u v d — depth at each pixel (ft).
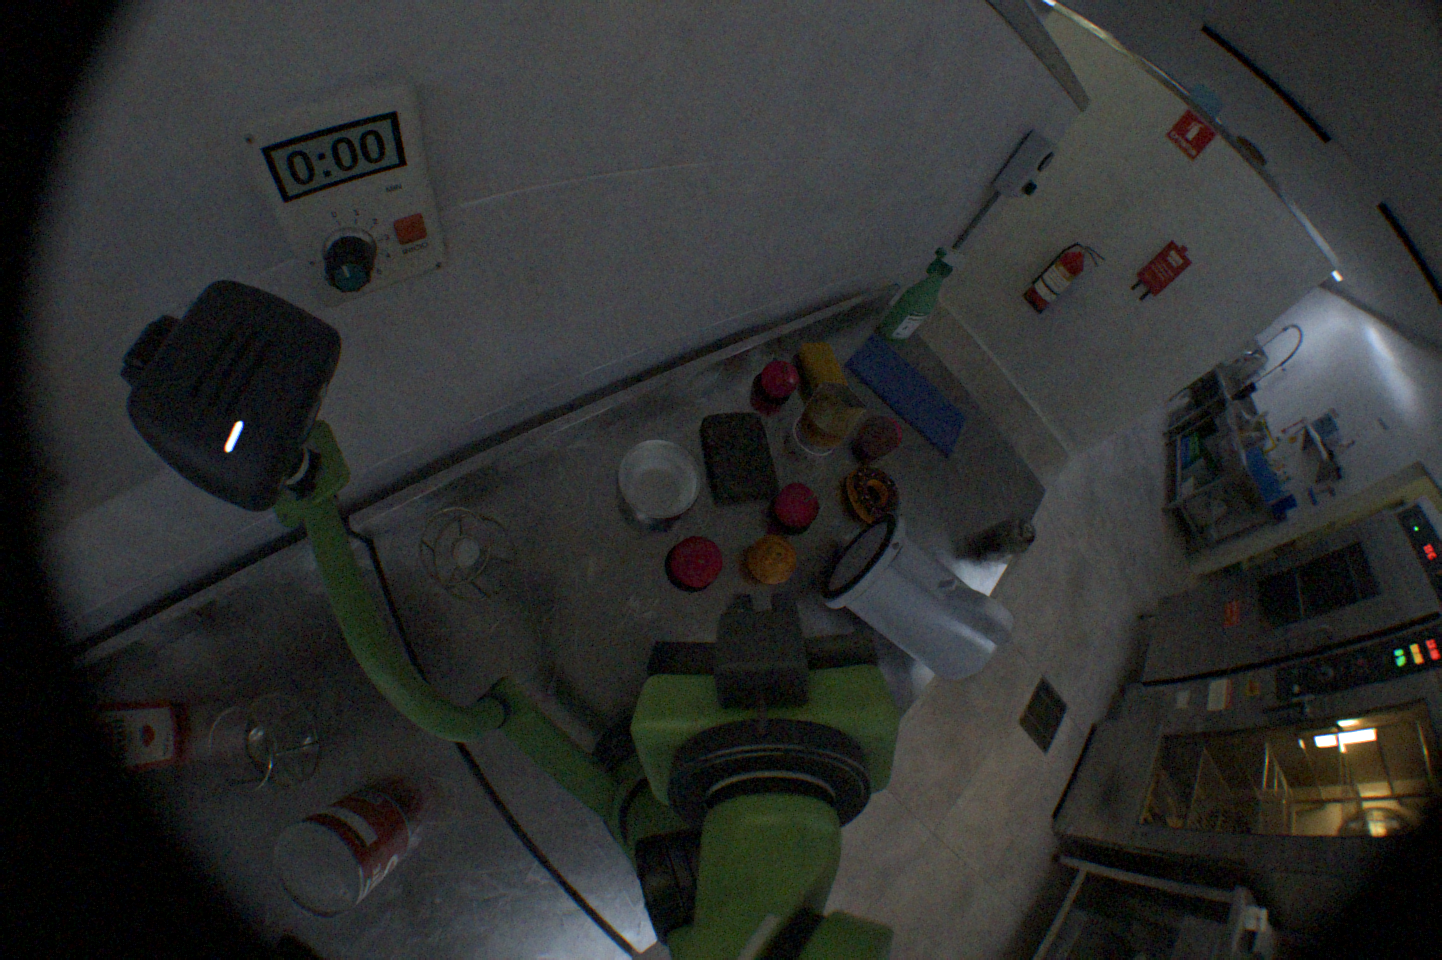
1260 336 12.228
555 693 1.206
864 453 2.461
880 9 1.083
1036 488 2.871
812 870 0.194
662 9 0.746
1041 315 7.748
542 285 1.250
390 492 1.355
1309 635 2.412
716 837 0.233
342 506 1.152
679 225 1.481
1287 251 3.624
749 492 1.978
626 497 1.637
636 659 1.415
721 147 1.282
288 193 0.393
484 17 0.513
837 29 1.085
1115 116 5.080
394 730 0.823
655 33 0.795
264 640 0.700
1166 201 5.030
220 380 0.220
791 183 1.688
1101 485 8.065
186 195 0.257
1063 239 6.807
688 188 1.352
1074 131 5.762
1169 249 5.216
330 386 0.826
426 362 1.092
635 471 1.880
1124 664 5.352
